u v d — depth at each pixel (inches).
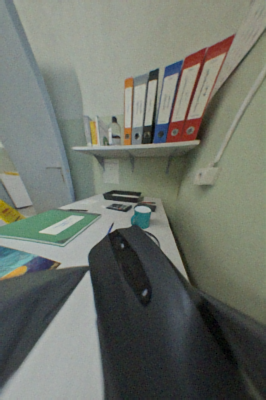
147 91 19.81
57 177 34.66
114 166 38.43
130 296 2.05
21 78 26.47
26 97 28.00
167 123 20.48
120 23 27.16
